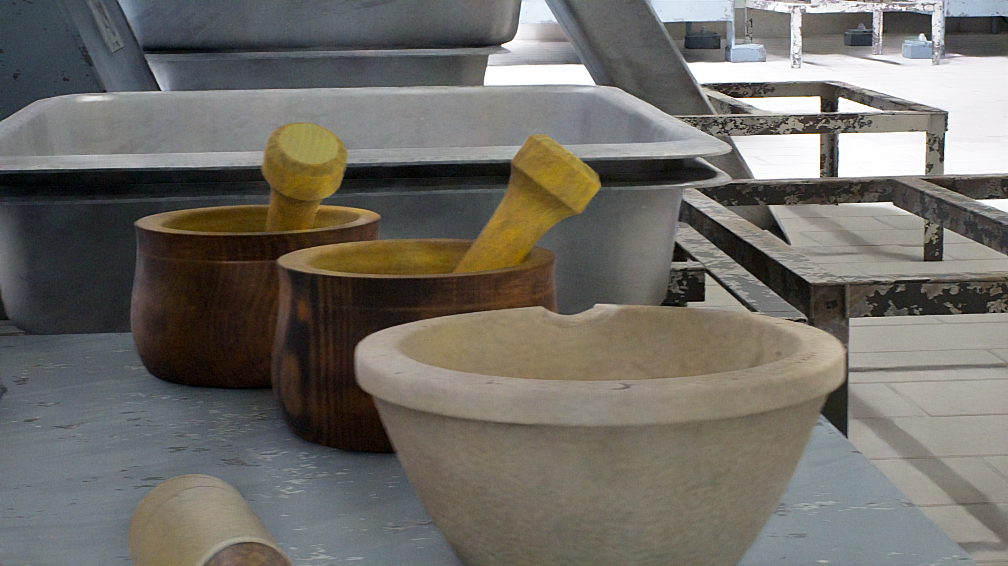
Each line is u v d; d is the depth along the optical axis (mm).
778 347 725
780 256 1622
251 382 1071
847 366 1518
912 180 2090
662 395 635
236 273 1062
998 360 2226
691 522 663
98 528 826
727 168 2949
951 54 7435
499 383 647
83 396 1064
